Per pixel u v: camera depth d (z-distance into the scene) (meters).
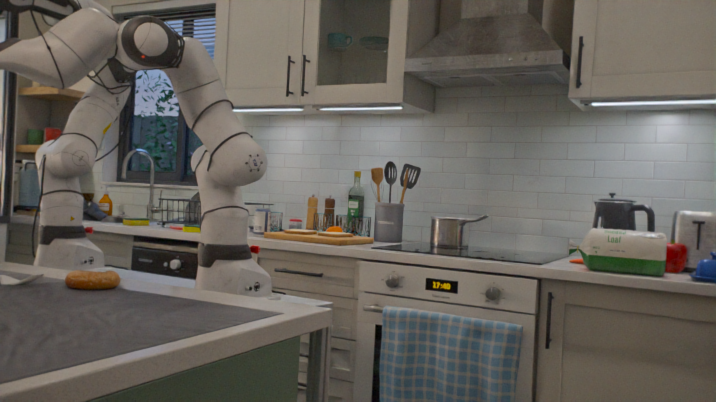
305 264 2.411
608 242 1.918
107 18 1.392
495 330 1.958
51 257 1.865
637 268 1.888
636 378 1.887
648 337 1.874
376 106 2.611
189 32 3.598
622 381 1.903
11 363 0.665
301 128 3.097
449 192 2.748
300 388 2.402
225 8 2.912
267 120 3.190
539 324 2.006
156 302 1.039
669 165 2.366
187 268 2.643
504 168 2.641
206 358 0.804
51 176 1.912
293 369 0.978
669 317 1.850
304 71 2.666
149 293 1.121
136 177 3.742
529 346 1.977
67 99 3.808
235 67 2.891
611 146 2.457
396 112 2.818
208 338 0.814
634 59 2.135
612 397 1.915
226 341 0.836
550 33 2.578
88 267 1.945
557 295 1.982
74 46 1.346
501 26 2.381
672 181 2.361
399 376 2.087
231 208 1.544
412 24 2.543
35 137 3.710
